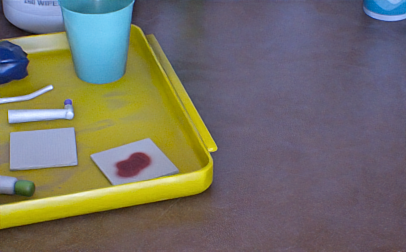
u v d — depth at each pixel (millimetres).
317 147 807
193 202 746
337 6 1018
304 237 712
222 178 771
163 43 952
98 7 896
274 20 992
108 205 731
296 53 936
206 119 841
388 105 860
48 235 713
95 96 864
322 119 841
